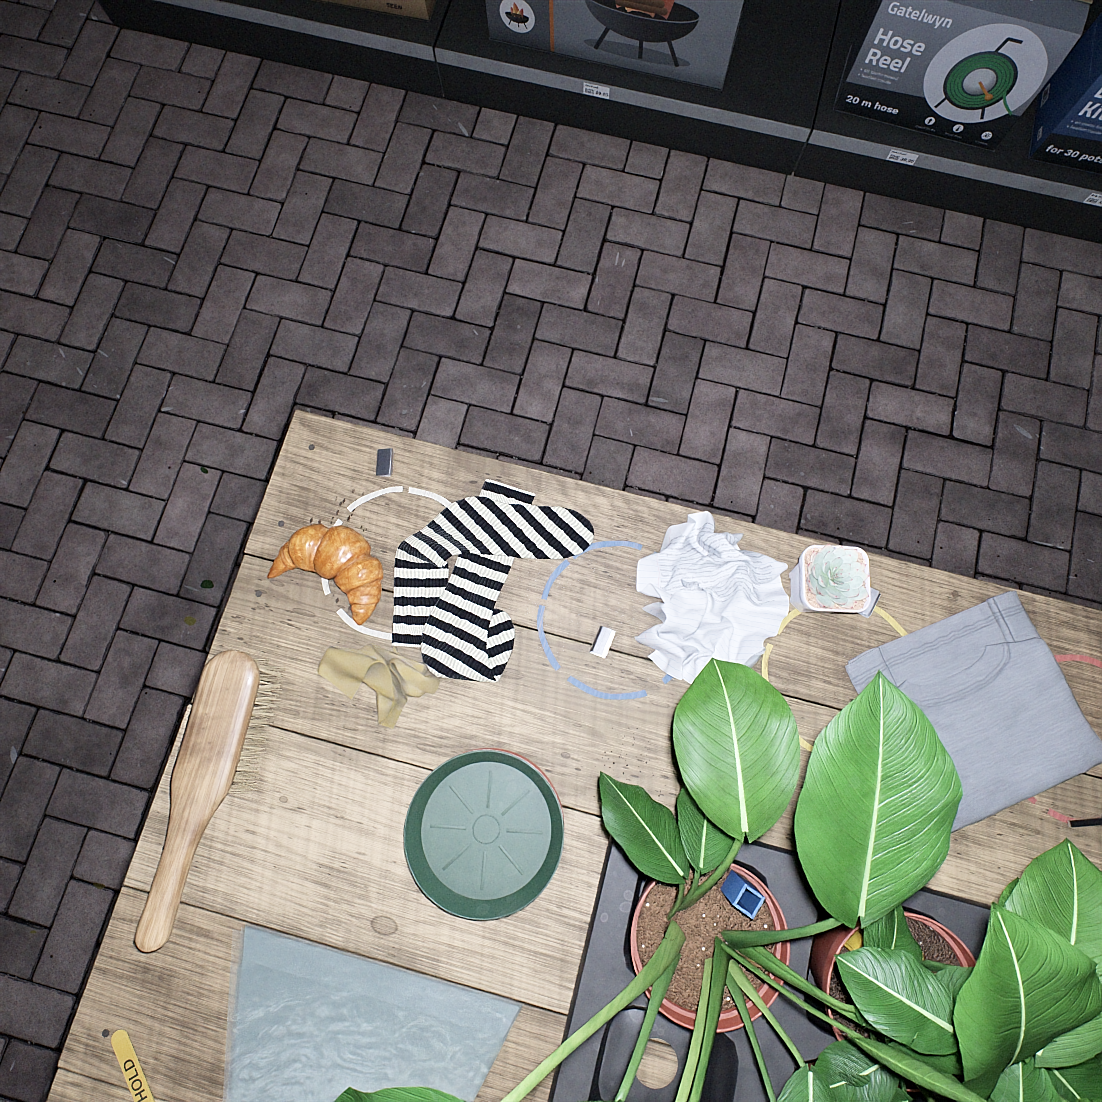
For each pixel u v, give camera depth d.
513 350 1.726
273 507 0.815
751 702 0.525
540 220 1.801
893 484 1.653
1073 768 0.724
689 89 1.703
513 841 0.710
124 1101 0.691
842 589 0.703
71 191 1.829
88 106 1.876
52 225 1.803
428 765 0.755
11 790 1.517
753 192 1.816
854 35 1.734
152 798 1.513
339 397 1.702
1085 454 1.667
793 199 1.812
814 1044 0.650
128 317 1.748
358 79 1.887
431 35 1.738
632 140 1.847
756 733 0.514
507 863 0.706
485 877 0.703
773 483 1.655
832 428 1.682
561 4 1.597
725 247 1.783
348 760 0.756
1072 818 0.741
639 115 1.765
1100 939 0.454
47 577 1.613
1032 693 0.752
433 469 0.824
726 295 1.756
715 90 1.702
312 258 1.780
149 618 1.593
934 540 1.628
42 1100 1.396
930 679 0.767
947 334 1.732
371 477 0.822
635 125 1.798
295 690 0.772
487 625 0.776
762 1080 0.644
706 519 0.788
